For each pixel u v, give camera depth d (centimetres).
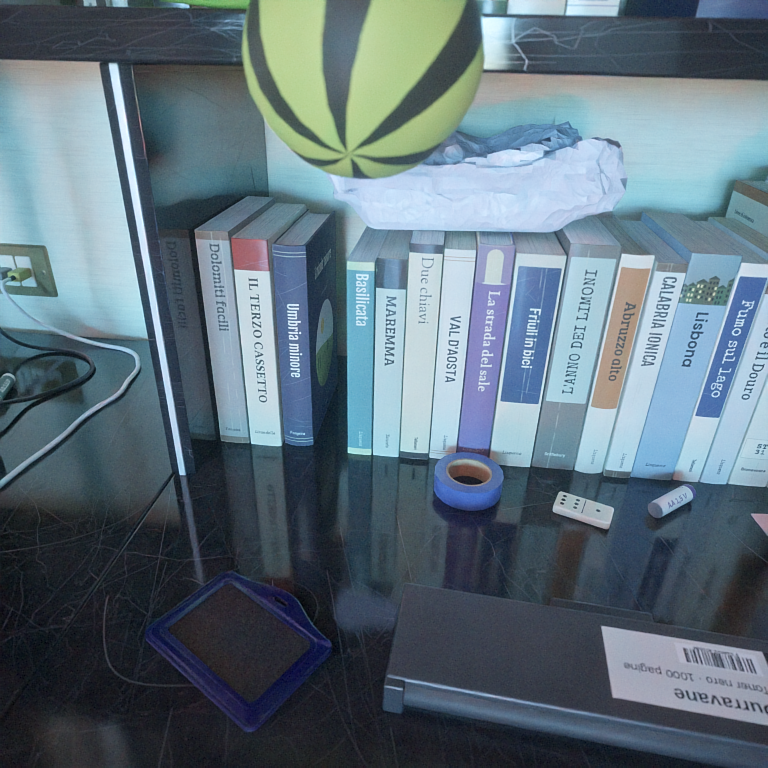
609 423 54.7
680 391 52.2
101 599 42.8
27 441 59.9
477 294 50.4
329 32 24.4
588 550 48.2
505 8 37.7
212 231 50.3
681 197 66.3
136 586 43.9
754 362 50.3
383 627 41.3
